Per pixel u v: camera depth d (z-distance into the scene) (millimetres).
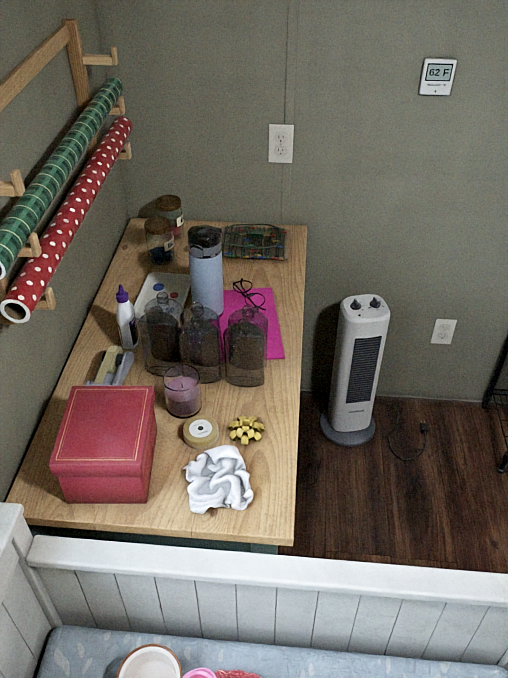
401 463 2193
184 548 1131
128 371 1462
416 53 1586
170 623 1280
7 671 1108
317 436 2285
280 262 1793
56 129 1377
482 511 2048
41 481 1240
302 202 1900
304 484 2130
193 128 1775
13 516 1066
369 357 1999
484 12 1510
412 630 1199
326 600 1149
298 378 1447
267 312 1619
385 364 2319
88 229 1623
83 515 1182
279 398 1401
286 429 1335
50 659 1210
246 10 1556
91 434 1161
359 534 1989
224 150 1811
